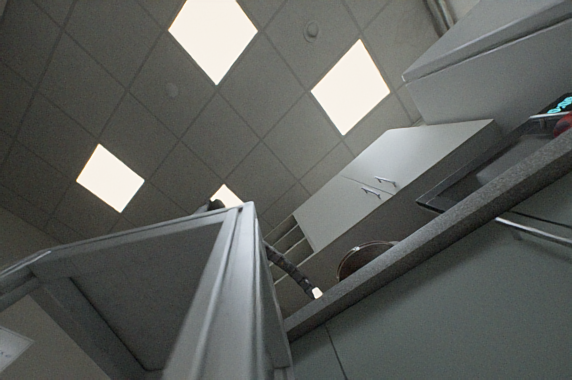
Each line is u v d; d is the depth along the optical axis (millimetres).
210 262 154
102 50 1604
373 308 423
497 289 303
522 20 585
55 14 1509
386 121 1847
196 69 1664
